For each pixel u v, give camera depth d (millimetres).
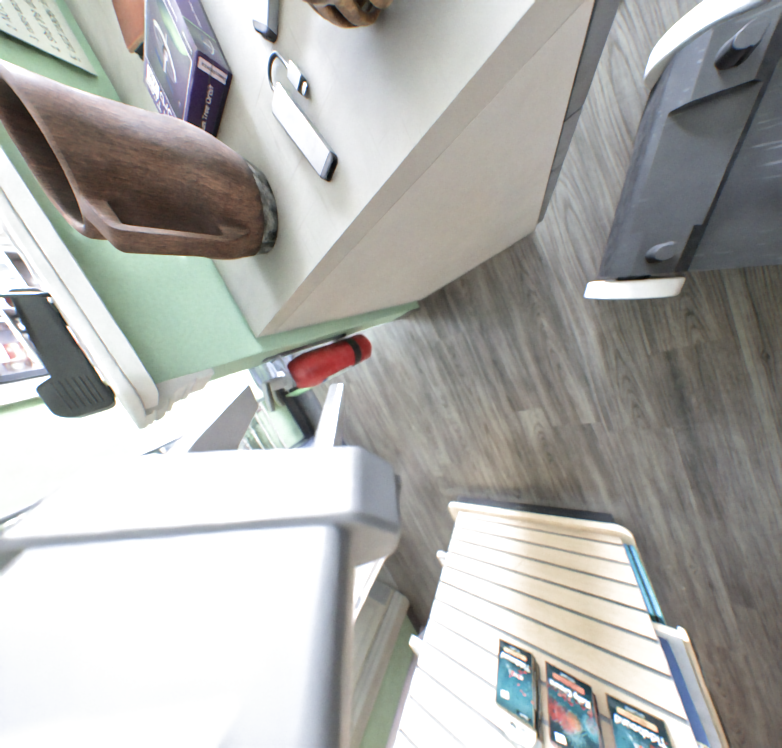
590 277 753
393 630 2415
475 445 1276
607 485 969
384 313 861
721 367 670
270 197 266
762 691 939
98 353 222
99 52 365
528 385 994
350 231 241
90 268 306
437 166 207
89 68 364
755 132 434
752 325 612
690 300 655
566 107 214
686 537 882
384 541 71
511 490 1256
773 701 930
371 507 64
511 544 1074
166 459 69
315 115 206
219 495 61
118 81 366
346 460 72
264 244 289
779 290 570
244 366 496
